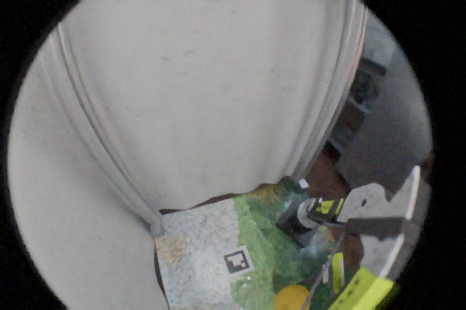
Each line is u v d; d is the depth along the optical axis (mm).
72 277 80
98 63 135
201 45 182
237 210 493
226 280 332
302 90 283
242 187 507
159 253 381
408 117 462
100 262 149
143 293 216
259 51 199
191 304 276
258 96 266
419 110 339
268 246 400
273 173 516
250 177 470
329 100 297
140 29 123
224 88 250
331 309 55
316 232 412
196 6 130
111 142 249
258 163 431
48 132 106
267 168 495
